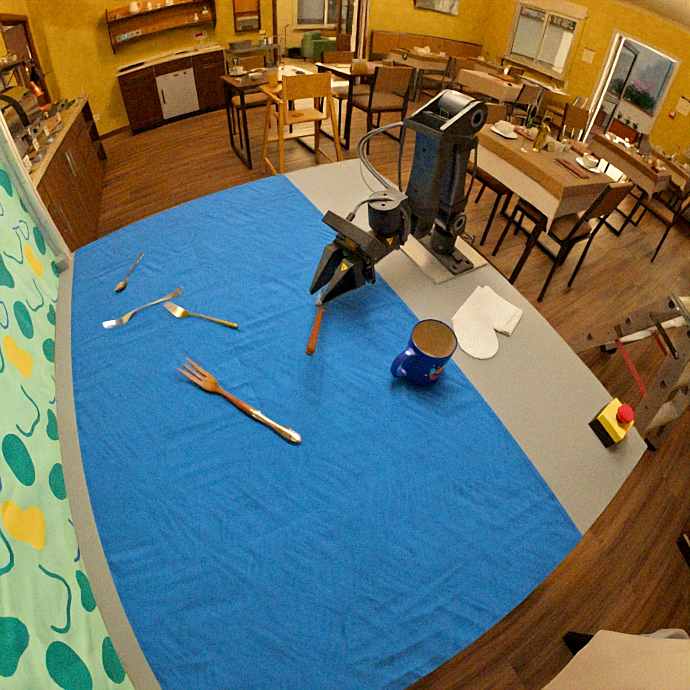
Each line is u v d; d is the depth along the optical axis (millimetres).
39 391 494
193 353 630
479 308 708
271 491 496
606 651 588
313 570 432
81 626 288
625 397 1484
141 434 530
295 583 419
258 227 858
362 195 970
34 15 1486
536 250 2133
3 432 342
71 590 319
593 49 2929
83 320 664
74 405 545
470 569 434
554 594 964
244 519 468
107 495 461
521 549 448
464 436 561
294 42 6364
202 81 3184
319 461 529
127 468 492
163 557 419
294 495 495
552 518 474
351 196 964
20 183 542
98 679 239
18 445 369
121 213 2213
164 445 523
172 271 757
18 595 216
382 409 585
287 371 619
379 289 744
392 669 346
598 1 2278
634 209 2189
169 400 571
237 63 1975
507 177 1496
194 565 419
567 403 603
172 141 3041
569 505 486
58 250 749
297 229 856
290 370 620
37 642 194
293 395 592
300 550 448
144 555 416
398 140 3015
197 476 499
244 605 393
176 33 2750
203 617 375
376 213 568
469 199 2440
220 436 541
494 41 4323
